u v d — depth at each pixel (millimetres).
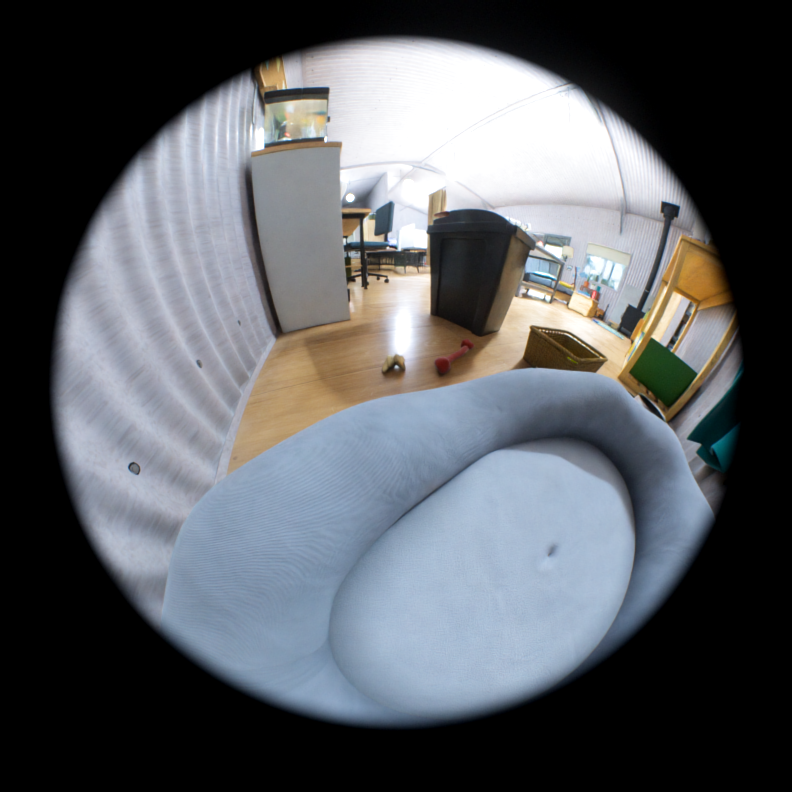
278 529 68
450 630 54
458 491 167
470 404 234
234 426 271
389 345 561
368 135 1375
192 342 186
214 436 207
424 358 502
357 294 1251
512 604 62
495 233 382
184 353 159
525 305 1445
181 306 148
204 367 220
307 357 503
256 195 281
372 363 477
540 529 118
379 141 1633
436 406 216
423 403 214
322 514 90
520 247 411
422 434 167
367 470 125
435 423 187
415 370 454
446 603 76
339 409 344
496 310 584
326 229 477
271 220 370
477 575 94
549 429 202
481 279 531
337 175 343
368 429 153
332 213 442
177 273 120
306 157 253
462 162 2363
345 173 2822
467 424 207
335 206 427
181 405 144
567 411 192
